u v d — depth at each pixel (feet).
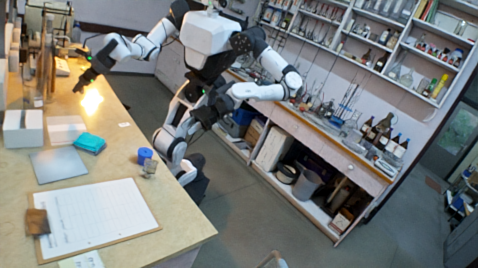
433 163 18.156
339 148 6.177
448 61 5.394
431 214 10.726
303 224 6.898
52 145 2.405
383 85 7.228
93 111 3.293
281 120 7.404
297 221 6.929
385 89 7.197
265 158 8.136
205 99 4.268
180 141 4.399
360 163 5.802
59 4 5.299
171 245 1.986
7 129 1.999
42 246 1.489
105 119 3.240
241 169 8.308
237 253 5.236
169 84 11.741
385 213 9.154
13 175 1.868
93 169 2.376
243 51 3.449
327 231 6.770
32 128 2.170
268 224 6.415
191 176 5.499
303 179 7.152
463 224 7.839
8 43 2.938
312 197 7.796
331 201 7.480
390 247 7.235
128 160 2.714
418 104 6.521
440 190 14.774
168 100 11.048
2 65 2.362
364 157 5.911
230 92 3.125
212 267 4.704
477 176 10.828
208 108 3.014
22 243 1.439
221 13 4.068
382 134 6.950
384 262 6.481
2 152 2.010
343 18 7.290
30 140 2.211
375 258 6.528
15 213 1.596
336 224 6.530
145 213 2.161
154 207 2.280
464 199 11.084
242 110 9.082
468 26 5.220
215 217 5.977
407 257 7.024
